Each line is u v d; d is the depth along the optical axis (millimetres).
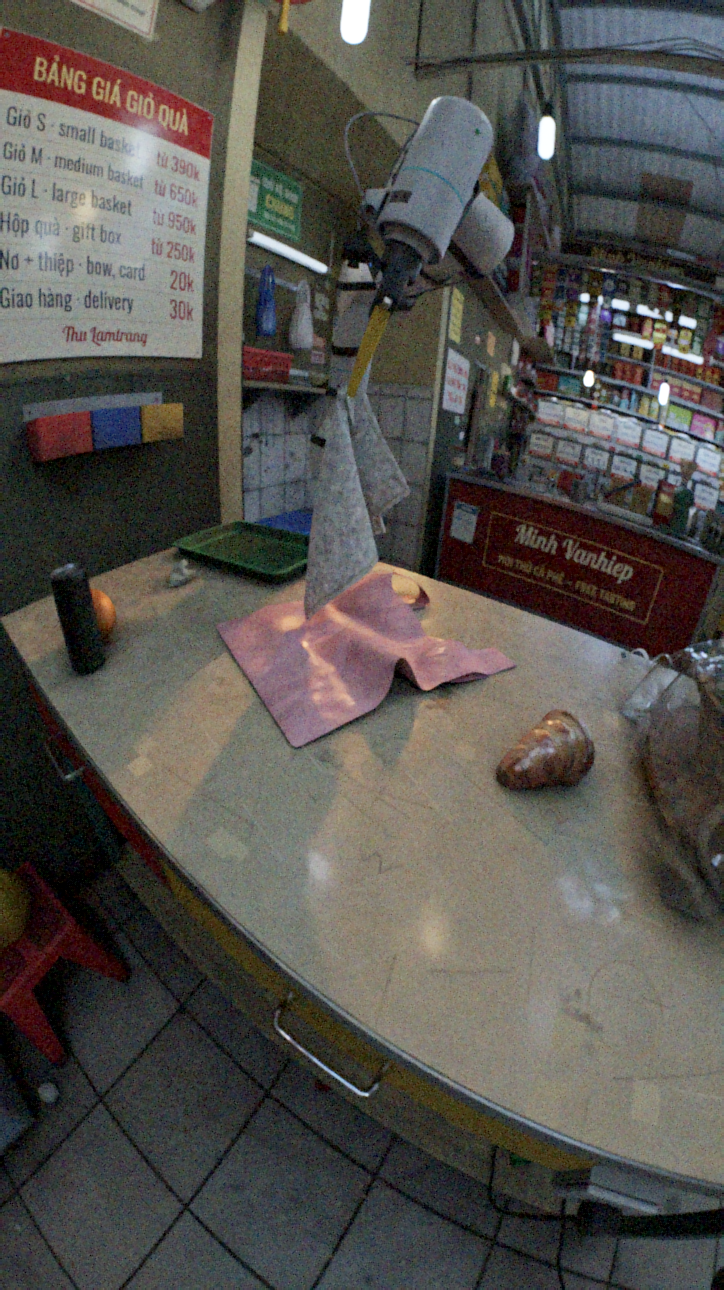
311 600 571
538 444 3666
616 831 343
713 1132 124
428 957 248
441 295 1923
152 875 888
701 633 2085
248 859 298
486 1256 391
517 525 2356
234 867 290
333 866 303
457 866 312
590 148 3530
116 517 821
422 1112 549
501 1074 183
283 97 839
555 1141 152
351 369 838
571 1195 204
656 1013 200
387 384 2312
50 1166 386
